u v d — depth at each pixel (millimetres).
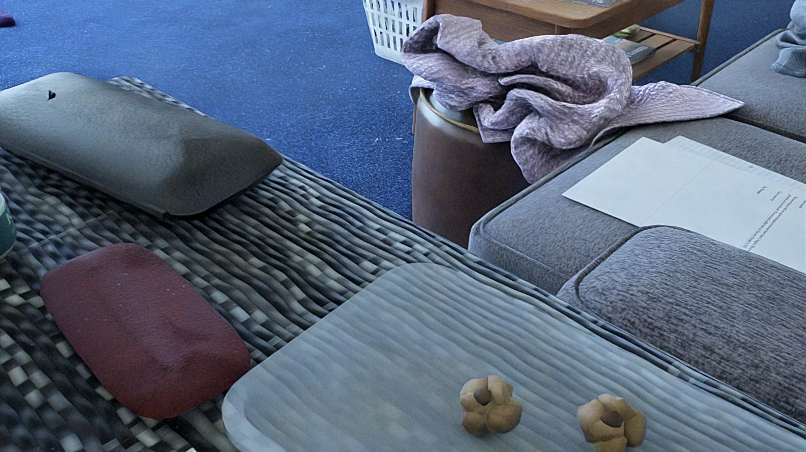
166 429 237
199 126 366
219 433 236
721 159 931
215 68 2372
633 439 221
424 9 1792
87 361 255
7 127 375
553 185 894
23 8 2876
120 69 2353
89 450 230
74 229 333
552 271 774
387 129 2011
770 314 478
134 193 330
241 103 2143
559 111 1055
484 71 1174
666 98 1116
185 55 2467
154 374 248
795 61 1180
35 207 349
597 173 893
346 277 306
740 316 475
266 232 333
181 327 265
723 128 1024
